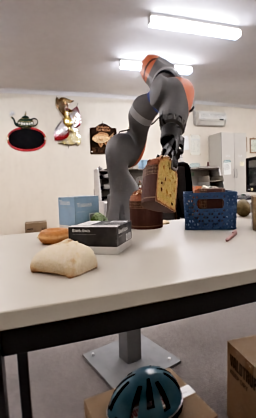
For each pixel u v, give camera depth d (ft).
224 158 22.378
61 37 12.482
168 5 10.531
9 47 13.028
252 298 2.078
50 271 1.887
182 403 3.167
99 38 12.767
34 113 19.151
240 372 3.738
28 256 2.441
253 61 15.779
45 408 4.405
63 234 2.938
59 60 14.778
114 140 5.129
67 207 3.363
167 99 3.305
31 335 1.561
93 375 5.194
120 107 21.171
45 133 19.452
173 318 1.859
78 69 16.076
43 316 1.396
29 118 18.956
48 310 1.403
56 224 19.960
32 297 1.497
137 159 5.374
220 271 1.805
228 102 24.027
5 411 1.507
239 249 2.367
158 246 2.630
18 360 3.557
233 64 16.162
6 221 18.842
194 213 3.424
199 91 20.905
